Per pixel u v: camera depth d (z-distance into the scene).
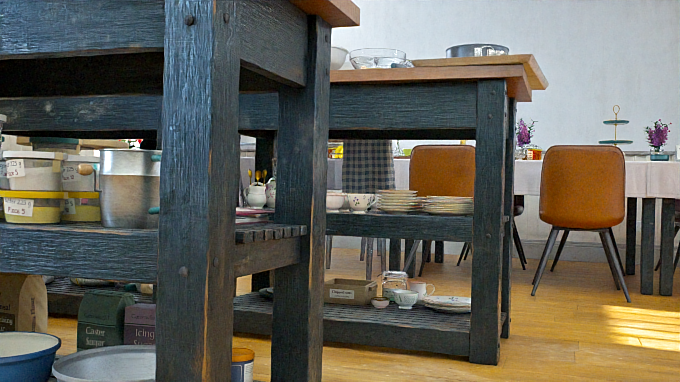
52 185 1.187
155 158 1.126
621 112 5.629
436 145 3.808
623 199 3.572
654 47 5.552
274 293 1.427
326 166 1.473
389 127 2.246
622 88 5.628
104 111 2.615
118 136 3.123
